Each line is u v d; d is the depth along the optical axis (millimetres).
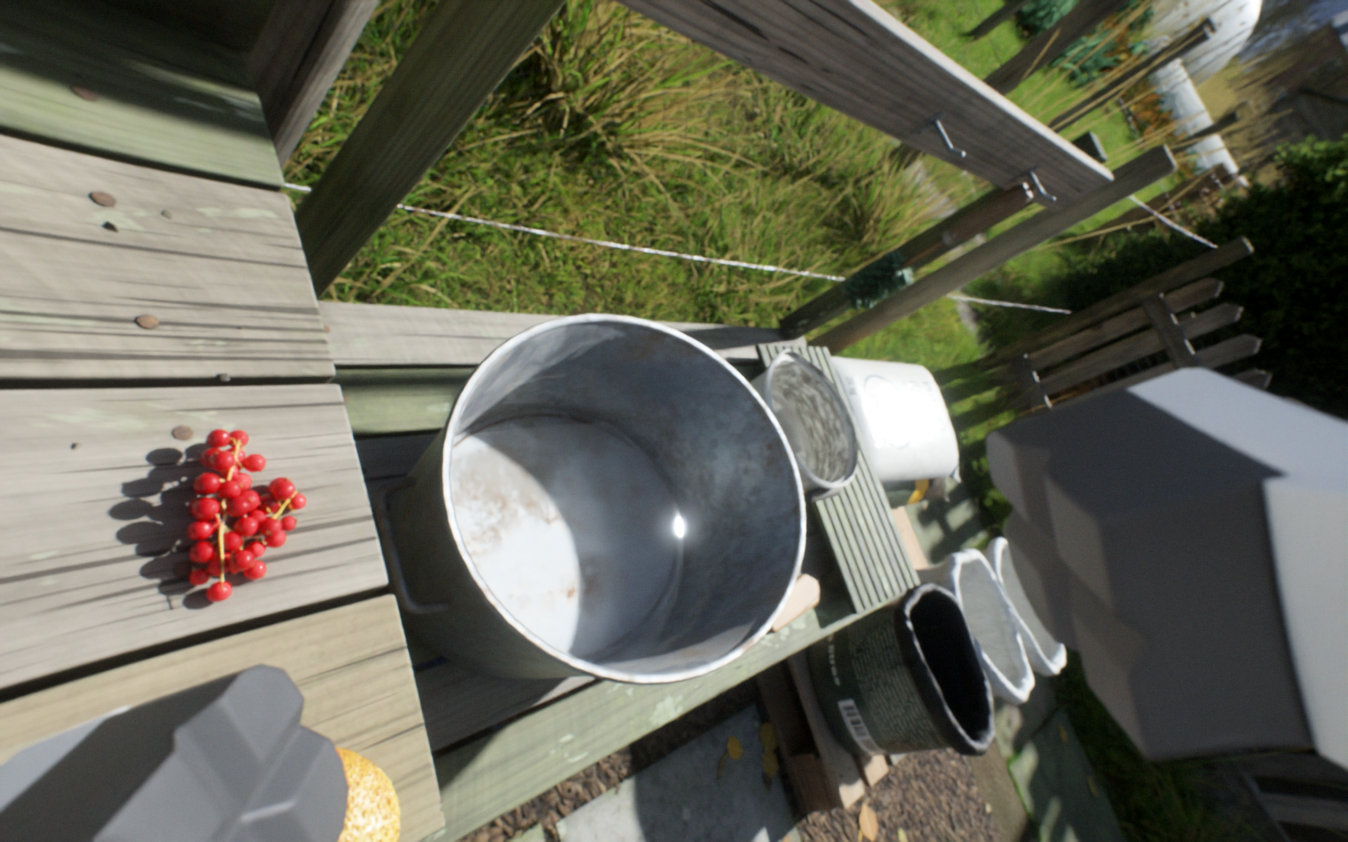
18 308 392
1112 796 2927
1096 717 3032
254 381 453
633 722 949
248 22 508
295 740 68
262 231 485
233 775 60
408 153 641
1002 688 1785
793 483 985
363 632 433
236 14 502
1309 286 4319
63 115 442
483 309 1684
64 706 349
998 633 1978
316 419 461
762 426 1003
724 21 585
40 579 358
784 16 603
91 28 472
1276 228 4370
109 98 460
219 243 464
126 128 458
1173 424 51
